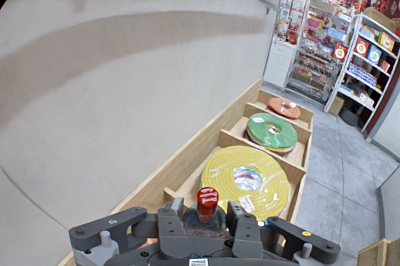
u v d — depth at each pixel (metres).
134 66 0.242
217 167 0.550
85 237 0.054
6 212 0.099
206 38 0.368
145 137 0.346
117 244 0.067
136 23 0.201
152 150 0.388
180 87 0.377
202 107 0.518
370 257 0.642
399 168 0.989
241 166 0.576
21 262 0.109
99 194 0.281
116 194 0.329
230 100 0.714
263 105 1.097
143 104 0.300
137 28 0.207
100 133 0.239
